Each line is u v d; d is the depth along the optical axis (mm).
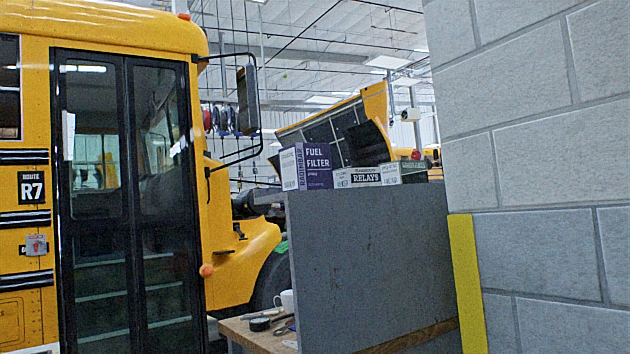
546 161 860
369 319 1022
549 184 856
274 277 3094
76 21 2492
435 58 1108
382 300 1053
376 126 3886
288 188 1068
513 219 929
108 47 2573
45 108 2339
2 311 2107
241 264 2893
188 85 2830
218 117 6997
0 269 2130
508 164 936
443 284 1186
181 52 2822
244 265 2905
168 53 2782
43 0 2433
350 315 992
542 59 860
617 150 745
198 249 2722
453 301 1201
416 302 1118
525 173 901
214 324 4753
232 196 21254
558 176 840
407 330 1087
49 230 2277
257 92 2767
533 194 887
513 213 929
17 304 2153
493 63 960
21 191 2220
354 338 990
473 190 1019
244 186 21696
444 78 1086
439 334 1151
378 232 1075
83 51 2510
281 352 1037
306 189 1028
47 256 2256
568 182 823
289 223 936
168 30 2809
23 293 2171
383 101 4232
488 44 970
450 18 1060
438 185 1230
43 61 2363
